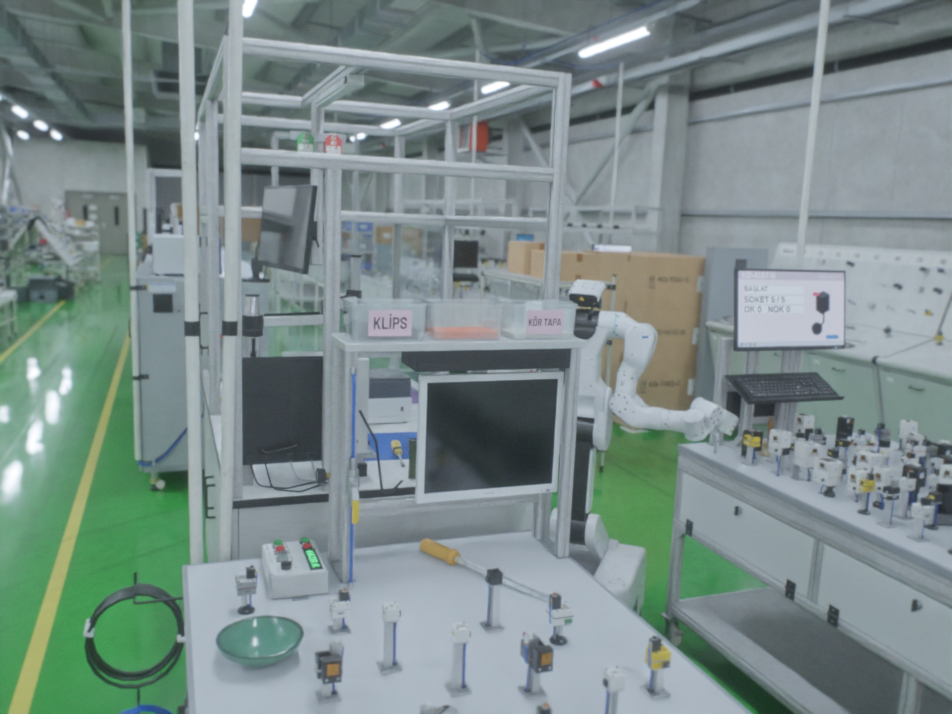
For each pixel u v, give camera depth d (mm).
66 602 3773
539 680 1633
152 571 4130
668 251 12519
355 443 2040
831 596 2703
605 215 14696
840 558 2663
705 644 3626
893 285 6062
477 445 2205
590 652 1804
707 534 3323
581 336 3236
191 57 2020
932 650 2346
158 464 5240
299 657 1736
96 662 2144
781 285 3312
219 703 1563
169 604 2173
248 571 1903
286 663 1711
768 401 3268
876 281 6287
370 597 2022
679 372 7461
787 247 7278
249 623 1786
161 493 5260
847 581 2637
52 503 5008
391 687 1639
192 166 2060
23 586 3913
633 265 7350
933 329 5721
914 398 5315
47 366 9190
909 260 6070
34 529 4599
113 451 6116
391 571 2175
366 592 2048
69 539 4481
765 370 6677
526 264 6405
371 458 2766
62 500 5065
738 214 11033
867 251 6451
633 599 3436
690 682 1701
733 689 3280
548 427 2271
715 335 7185
